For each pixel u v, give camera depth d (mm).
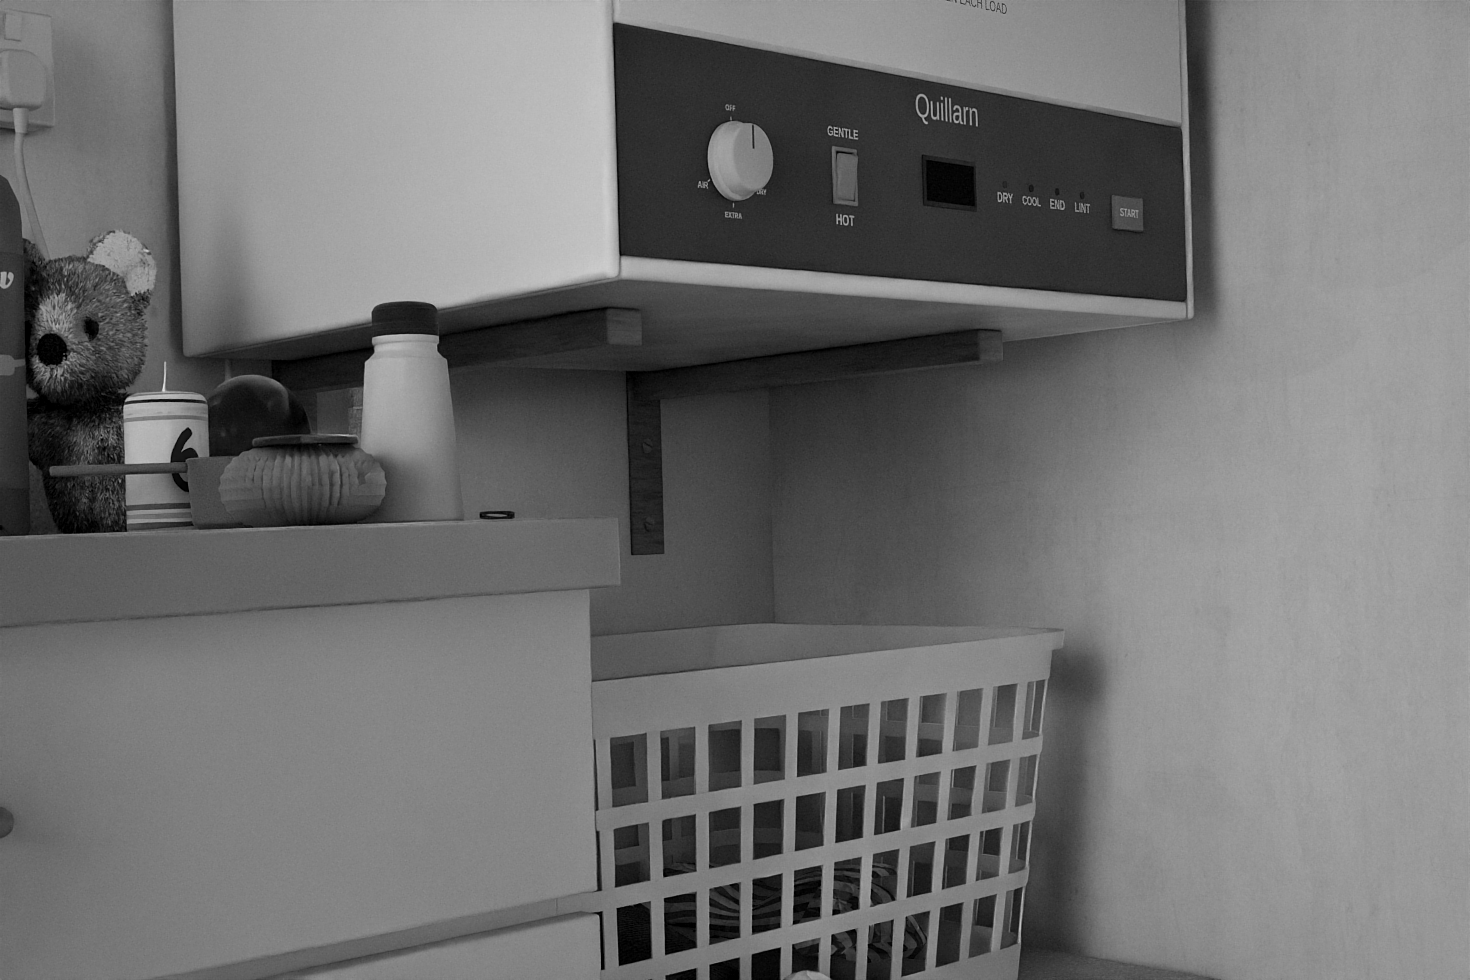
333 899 995
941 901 1503
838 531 1934
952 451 1822
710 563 1945
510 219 1215
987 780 1653
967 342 1564
